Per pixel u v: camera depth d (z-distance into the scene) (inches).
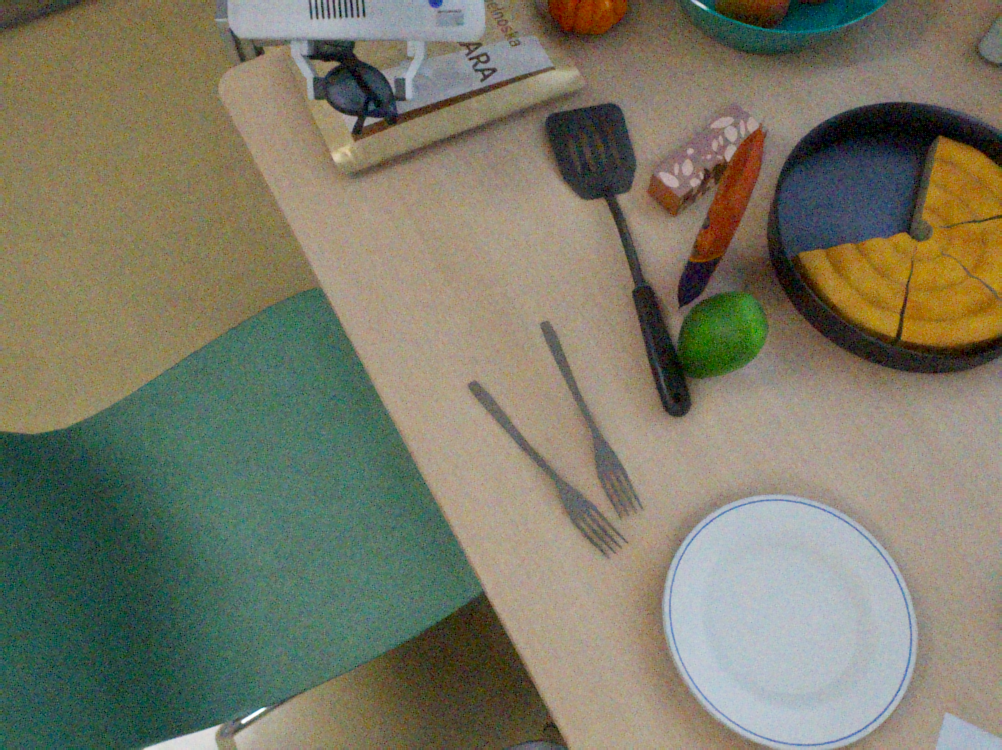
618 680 27.37
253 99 36.00
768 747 26.64
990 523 29.31
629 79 36.45
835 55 36.97
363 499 41.48
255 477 42.02
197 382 43.93
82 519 39.39
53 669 32.18
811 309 31.34
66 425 61.37
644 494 29.66
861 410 30.85
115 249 66.82
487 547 28.95
